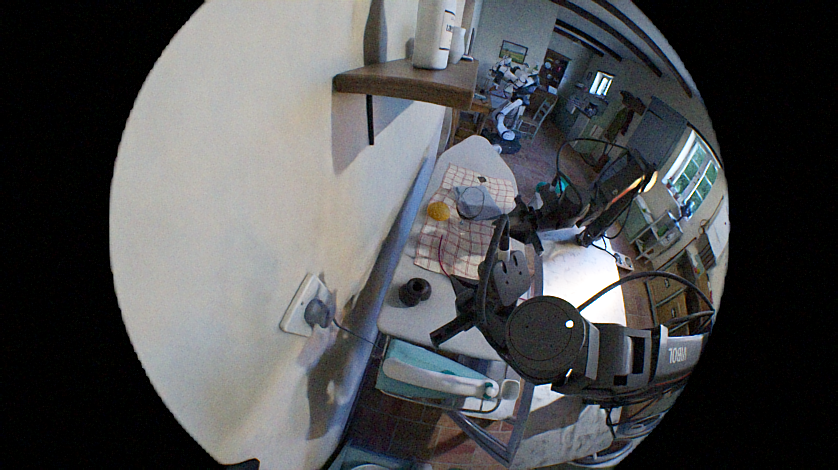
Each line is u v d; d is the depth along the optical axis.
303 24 0.092
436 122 0.989
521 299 0.459
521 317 0.132
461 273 0.493
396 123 0.398
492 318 0.199
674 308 0.863
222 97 0.068
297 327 0.206
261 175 0.125
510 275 0.170
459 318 0.219
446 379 0.243
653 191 1.706
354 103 0.219
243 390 0.114
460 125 2.659
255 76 0.084
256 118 0.101
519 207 0.411
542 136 3.692
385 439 0.712
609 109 2.569
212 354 0.086
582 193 0.326
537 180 2.429
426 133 0.795
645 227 1.650
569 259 0.575
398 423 0.786
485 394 0.226
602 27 1.118
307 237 0.213
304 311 0.218
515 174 2.433
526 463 0.199
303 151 0.165
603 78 2.912
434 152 1.319
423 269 0.491
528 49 2.217
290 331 0.191
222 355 0.097
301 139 0.157
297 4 0.073
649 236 1.705
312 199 0.204
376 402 0.854
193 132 0.059
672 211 1.305
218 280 0.100
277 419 0.166
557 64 3.704
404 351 0.321
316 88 0.147
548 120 4.860
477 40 2.375
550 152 3.179
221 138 0.080
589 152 3.480
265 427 0.134
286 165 0.150
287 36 0.087
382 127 0.334
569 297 0.484
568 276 0.532
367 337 0.745
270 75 0.095
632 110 1.964
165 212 0.052
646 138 1.767
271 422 0.150
